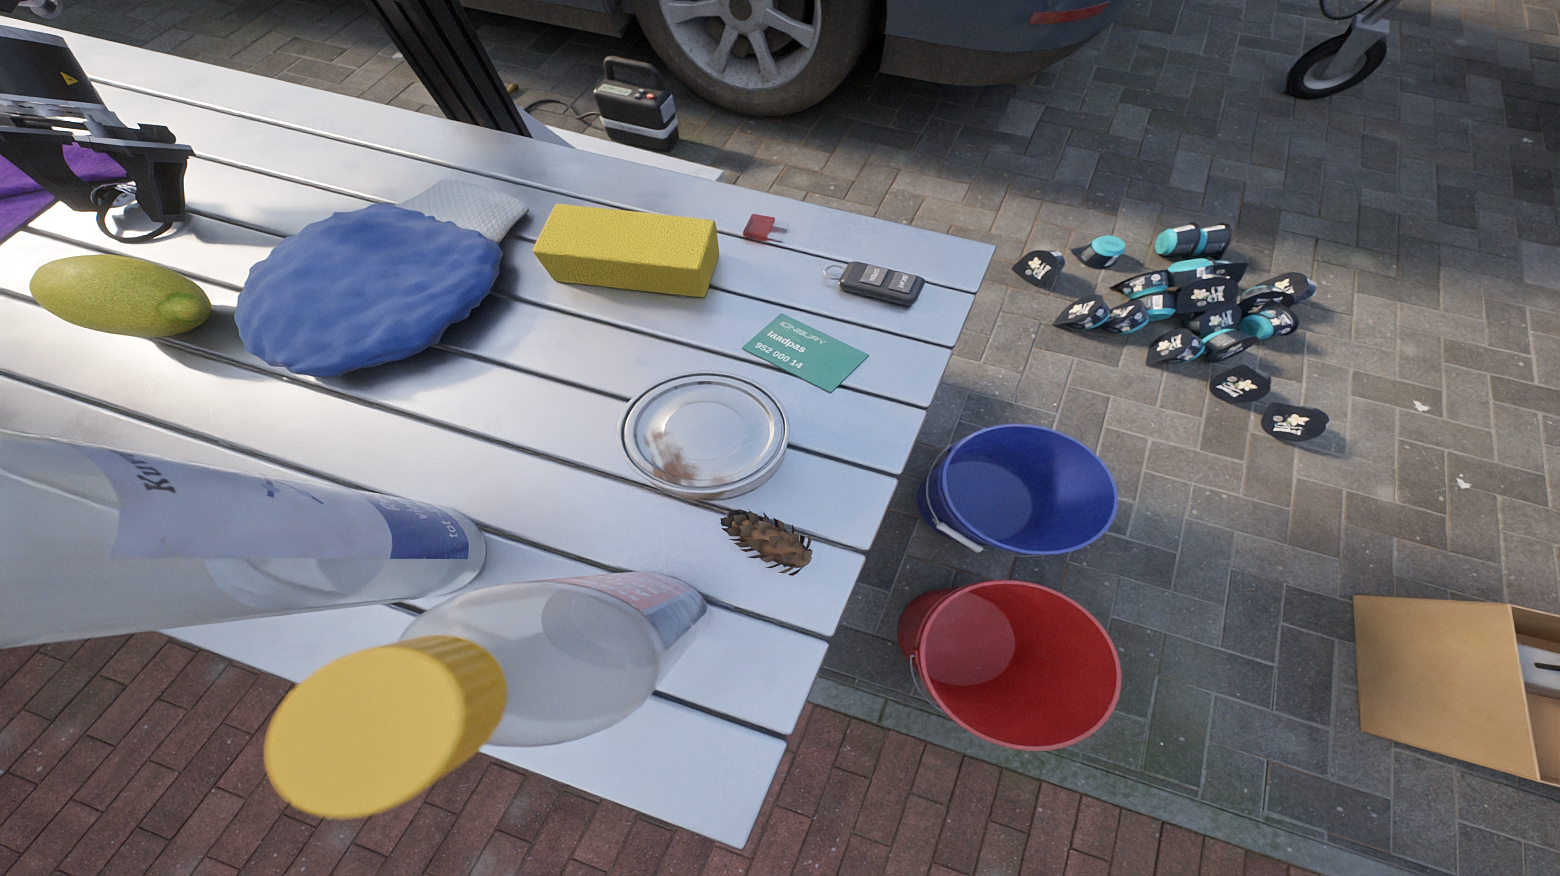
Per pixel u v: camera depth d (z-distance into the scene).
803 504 0.350
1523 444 1.141
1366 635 0.959
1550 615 0.794
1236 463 1.115
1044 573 1.017
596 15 1.368
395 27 0.514
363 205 0.454
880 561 1.024
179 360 0.389
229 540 0.170
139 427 0.367
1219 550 1.040
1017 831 0.851
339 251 0.375
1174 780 0.882
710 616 0.321
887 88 1.602
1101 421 1.152
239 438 0.365
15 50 0.342
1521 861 0.843
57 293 0.335
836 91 1.593
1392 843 0.851
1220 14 1.779
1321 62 1.506
